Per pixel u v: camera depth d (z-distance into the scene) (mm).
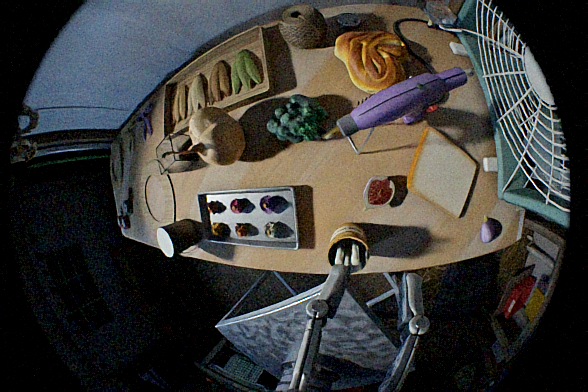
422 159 230
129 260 2147
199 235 449
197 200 402
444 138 209
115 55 203
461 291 767
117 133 668
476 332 557
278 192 341
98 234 1634
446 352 798
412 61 209
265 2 244
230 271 1441
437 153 219
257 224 370
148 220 552
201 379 2452
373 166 278
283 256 366
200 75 365
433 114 220
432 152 222
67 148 402
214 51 320
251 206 367
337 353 367
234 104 321
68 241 1019
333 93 278
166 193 471
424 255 263
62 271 746
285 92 306
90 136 485
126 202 587
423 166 232
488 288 639
